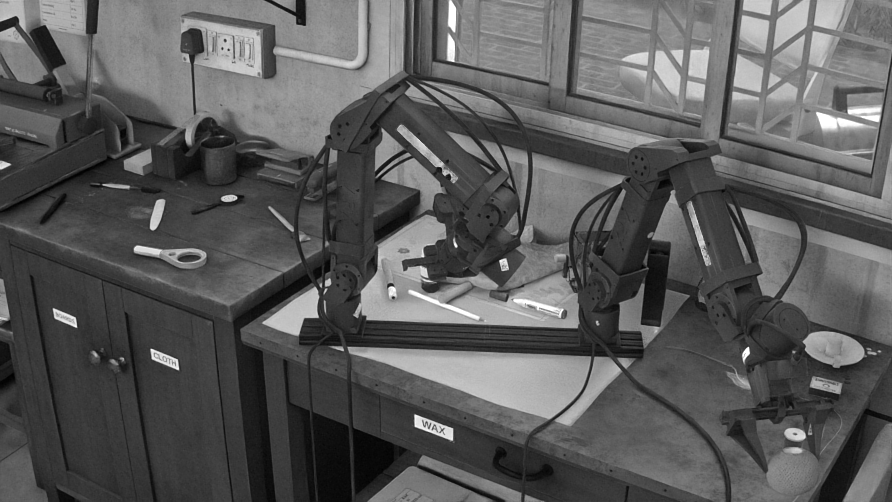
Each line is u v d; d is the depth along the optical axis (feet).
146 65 8.896
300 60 8.137
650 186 5.838
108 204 7.769
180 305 7.037
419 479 8.245
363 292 7.152
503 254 6.087
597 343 6.622
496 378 6.432
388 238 7.773
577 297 7.238
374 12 7.641
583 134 7.326
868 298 6.911
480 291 7.230
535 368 6.537
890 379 7.083
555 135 7.406
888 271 6.768
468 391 6.311
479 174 5.941
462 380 6.397
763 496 5.687
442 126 7.695
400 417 6.582
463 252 6.104
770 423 6.214
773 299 5.547
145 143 8.708
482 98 7.558
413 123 5.813
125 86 9.119
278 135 8.560
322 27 7.911
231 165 8.055
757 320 5.327
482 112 7.607
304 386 6.866
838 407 6.378
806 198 6.800
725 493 5.693
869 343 6.982
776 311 5.437
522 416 6.147
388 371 6.435
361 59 7.800
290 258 7.200
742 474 5.828
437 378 6.400
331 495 8.562
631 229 6.069
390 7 7.566
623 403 6.299
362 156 5.982
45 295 7.765
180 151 8.063
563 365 6.579
